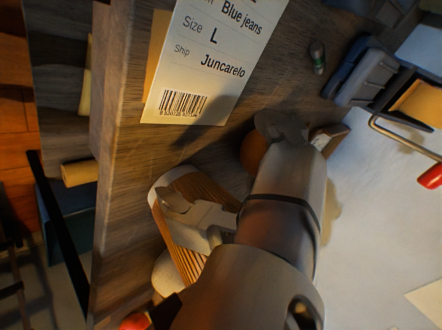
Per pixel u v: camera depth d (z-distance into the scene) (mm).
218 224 135
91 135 305
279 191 114
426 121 364
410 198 538
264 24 193
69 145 900
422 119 365
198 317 75
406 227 554
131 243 303
